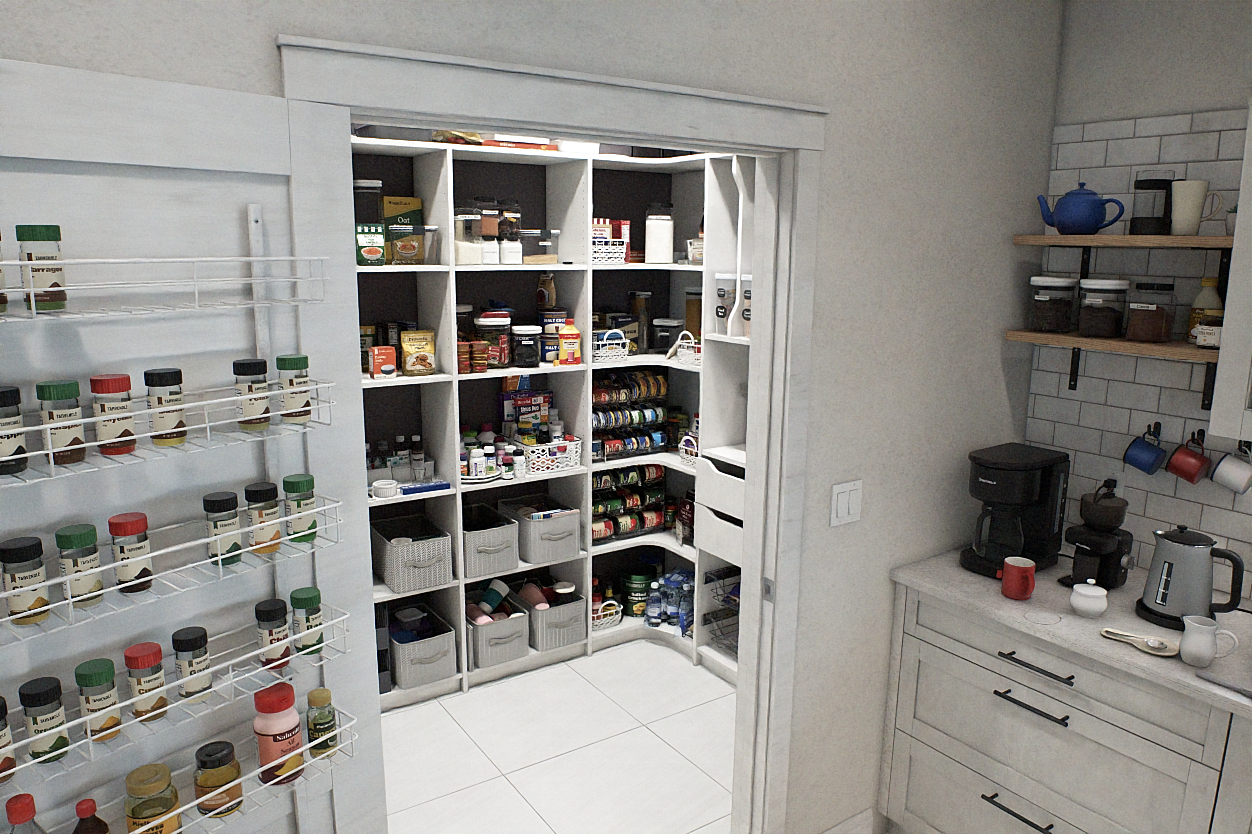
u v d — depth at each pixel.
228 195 1.260
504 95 1.575
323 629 1.482
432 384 3.497
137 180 1.152
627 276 4.099
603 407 3.899
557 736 3.259
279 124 1.301
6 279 1.040
